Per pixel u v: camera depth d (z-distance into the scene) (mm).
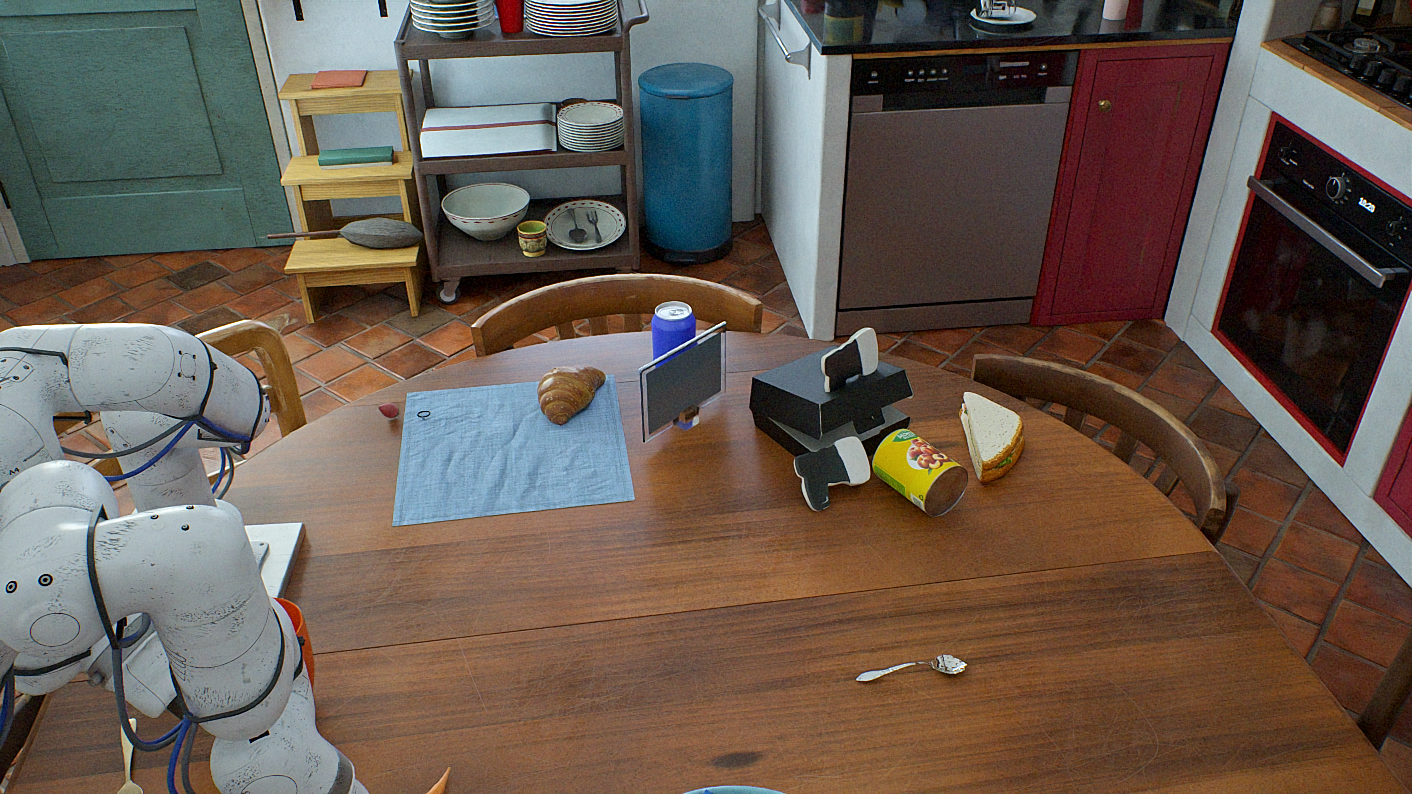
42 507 793
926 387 1725
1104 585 1362
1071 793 1117
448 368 1780
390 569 1394
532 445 1605
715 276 3666
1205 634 1294
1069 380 1724
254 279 3672
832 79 2872
